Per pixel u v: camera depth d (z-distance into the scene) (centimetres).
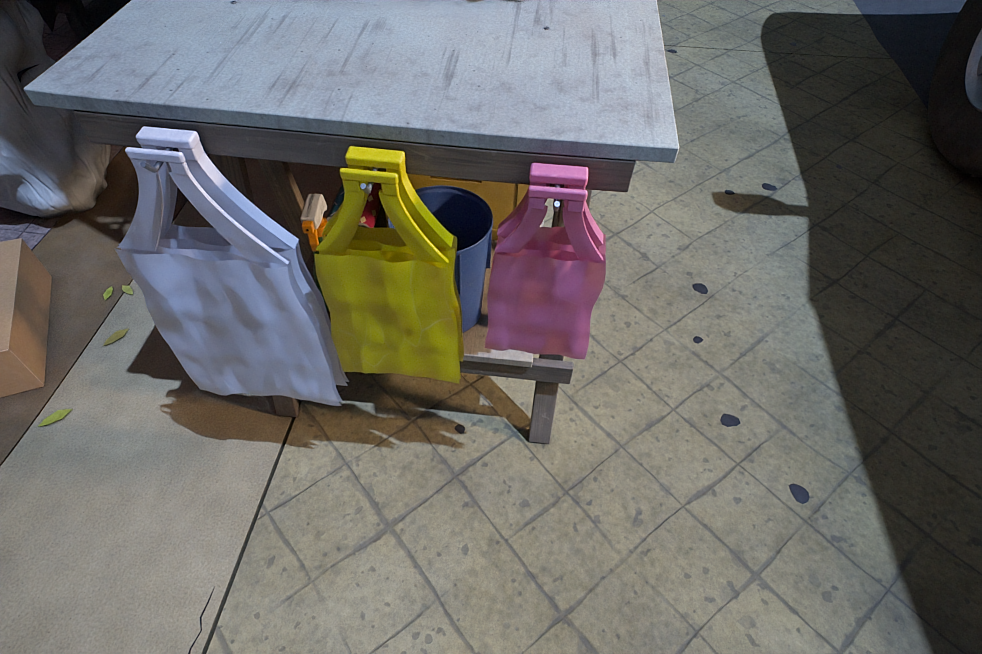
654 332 145.9
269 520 114.0
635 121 65.3
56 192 157.5
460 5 82.9
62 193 159.0
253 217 73.6
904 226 173.2
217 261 75.3
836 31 252.3
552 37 77.5
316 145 67.0
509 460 122.8
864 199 180.9
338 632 102.0
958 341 146.2
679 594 107.1
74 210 167.4
